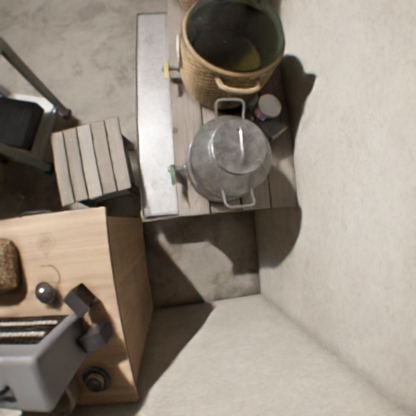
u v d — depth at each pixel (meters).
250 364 0.842
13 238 0.578
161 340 1.081
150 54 1.172
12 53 0.685
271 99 0.808
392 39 0.431
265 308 1.376
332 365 0.763
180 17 0.888
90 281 0.626
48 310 0.603
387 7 0.410
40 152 1.168
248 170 0.656
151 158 1.199
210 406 0.637
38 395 0.356
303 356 0.849
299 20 0.768
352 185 0.674
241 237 1.607
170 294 1.534
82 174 1.001
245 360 0.872
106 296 0.635
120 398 0.646
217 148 0.639
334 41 0.622
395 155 0.506
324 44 0.670
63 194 0.987
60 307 0.610
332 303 0.828
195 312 1.413
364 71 0.543
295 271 1.105
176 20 0.885
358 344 0.690
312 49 0.738
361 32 0.513
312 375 0.729
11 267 0.539
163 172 1.213
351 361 0.724
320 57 0.707
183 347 1.007
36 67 1.301
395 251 0.539
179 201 0.920
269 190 0.992
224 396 0.679
